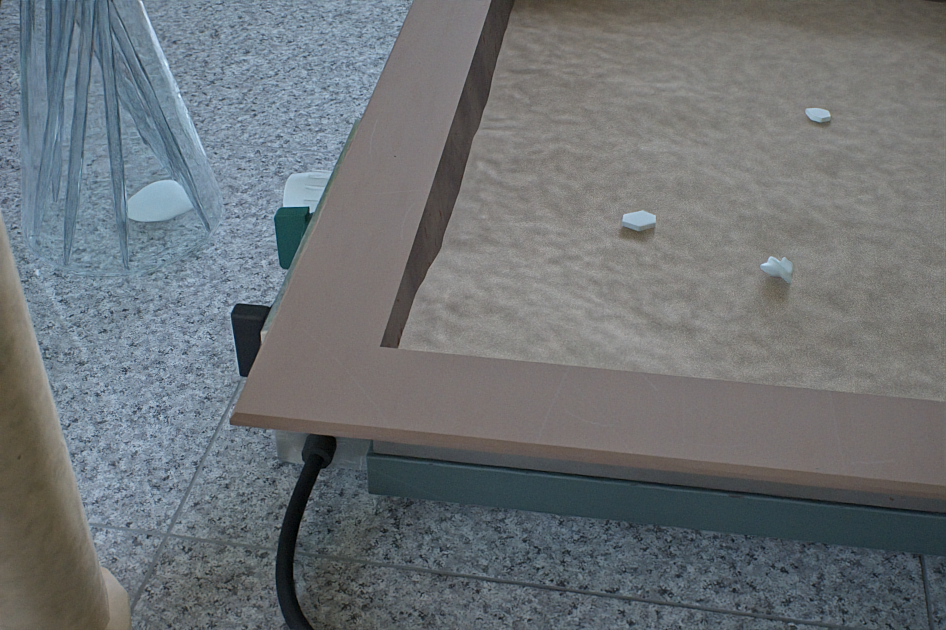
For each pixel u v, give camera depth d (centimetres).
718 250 57.0
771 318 53.3
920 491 41.4
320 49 84.1
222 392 56.9
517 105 67.6
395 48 66.2
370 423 43.5
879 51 72.3
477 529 50.6
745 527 49.0
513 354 48.7
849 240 57.5
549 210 59.2
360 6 89.5
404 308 50.2
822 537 48.8
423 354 46.5
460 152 61.2
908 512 47.4
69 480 41.4
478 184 60.9
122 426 55.1
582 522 50.9
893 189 60.7
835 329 52.9
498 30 72.3
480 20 69.0
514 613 47.3
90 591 44.0
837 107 67.3
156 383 57.4
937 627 46.9
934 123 65.6
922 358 51.5
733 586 48.4
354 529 50.5
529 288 53.1
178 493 52.0
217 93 79.2
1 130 75.3
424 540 50.1
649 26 75.0
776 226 58.5
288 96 78.9
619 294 53.8
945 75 70.3
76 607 43.3
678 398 44.7
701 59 71.4
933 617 47.3
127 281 63.5
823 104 67.5
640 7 77.0
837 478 41.7
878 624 47.0
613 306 52.9
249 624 46.8
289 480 52.6
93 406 56.1
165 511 51.2
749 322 52.9
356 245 52.0
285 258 59.2
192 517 51.0
